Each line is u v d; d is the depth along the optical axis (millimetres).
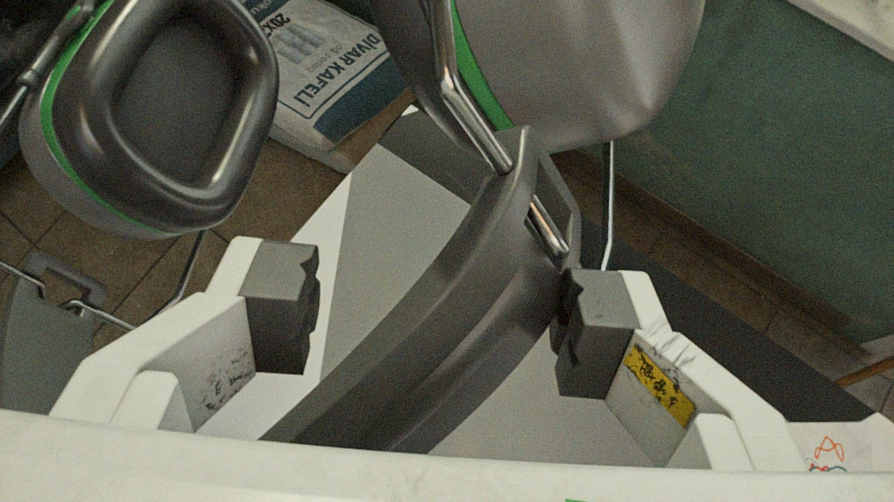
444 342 91
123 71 189
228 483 53
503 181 91
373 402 89
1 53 1425
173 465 54
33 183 1533
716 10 853
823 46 780
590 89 117
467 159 572
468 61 117
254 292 88
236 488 53
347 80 1304
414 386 92
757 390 487
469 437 483
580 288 97
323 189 1492
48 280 1433
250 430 491
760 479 59
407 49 118
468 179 565
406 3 113
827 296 1240
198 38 235
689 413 82
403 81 1409
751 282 1369
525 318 101
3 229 1489
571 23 105
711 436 72
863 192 941
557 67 113
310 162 1520
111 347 74
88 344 190
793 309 1342
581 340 91
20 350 162
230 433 490
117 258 1447
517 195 89
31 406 150
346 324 520
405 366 88
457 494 55
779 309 1344
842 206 1000
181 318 81
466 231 89
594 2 103
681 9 123
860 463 461
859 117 831
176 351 78
